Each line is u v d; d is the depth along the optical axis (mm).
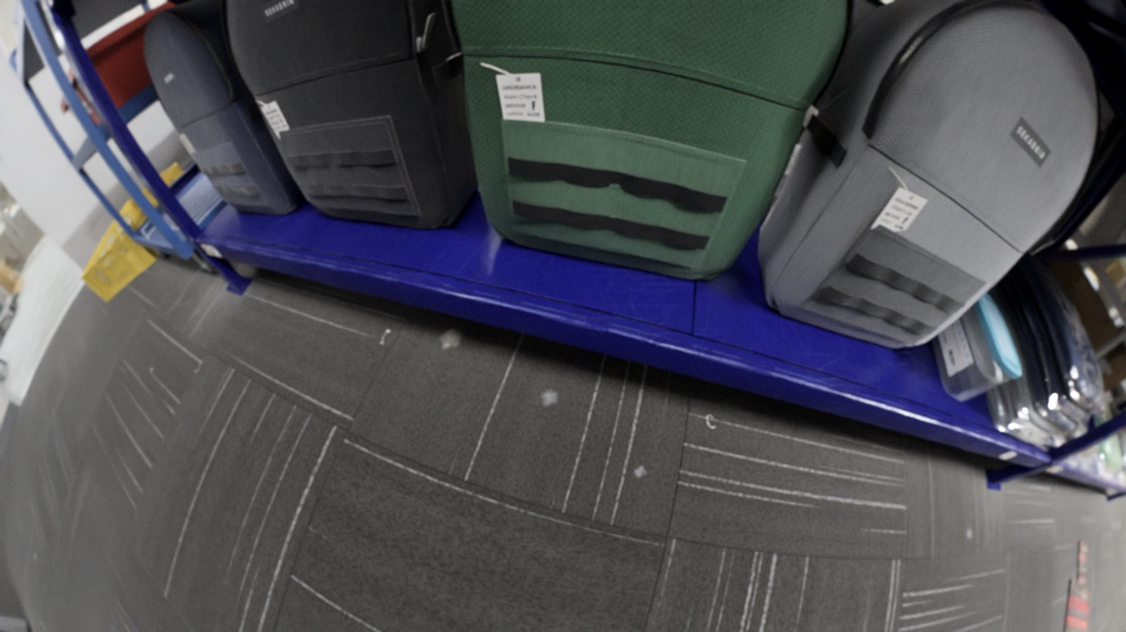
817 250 260
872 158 172
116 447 382
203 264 593
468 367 526
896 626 280
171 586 277
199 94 232
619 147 247
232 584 314
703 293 371
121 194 817
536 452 461
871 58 133
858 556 358
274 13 158
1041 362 192
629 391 509
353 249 406
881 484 413
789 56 145
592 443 468
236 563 334
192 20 145
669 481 440
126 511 318
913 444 444
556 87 216
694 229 298
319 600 332
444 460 451
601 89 210
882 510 390
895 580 323
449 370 522
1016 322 252
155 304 606
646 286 374
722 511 416
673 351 339
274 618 303
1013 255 145
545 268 385
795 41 134
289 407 478
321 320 570
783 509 410
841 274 261
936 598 283
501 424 480
